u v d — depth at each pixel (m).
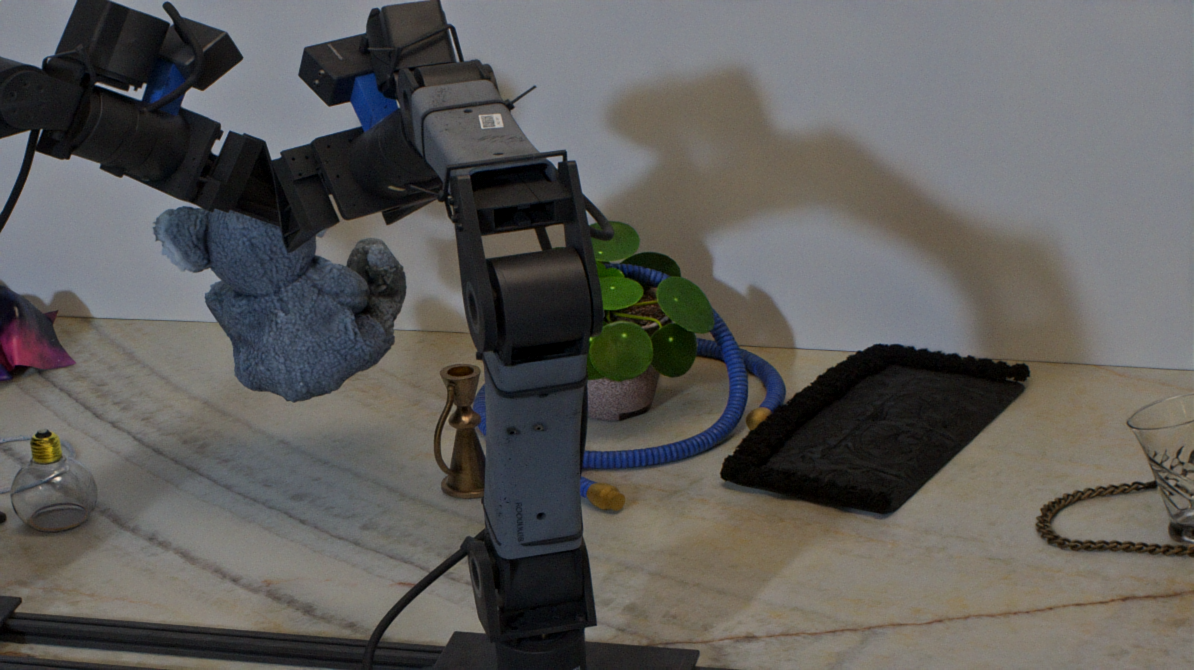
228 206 2.090
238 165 2.079
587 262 1.679
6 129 1.983
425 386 2.525
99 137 2.038
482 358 1.765
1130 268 2.378
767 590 2.112
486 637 2.034
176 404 2.539
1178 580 2.066
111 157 2.061
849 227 2.444
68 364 2.649
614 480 2.311
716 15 2.370
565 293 1.677
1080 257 2.388
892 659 1.998
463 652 2.016
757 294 2.511
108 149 2.051
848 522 2.203
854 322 2.496
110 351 2.672
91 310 2.753
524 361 1.736
